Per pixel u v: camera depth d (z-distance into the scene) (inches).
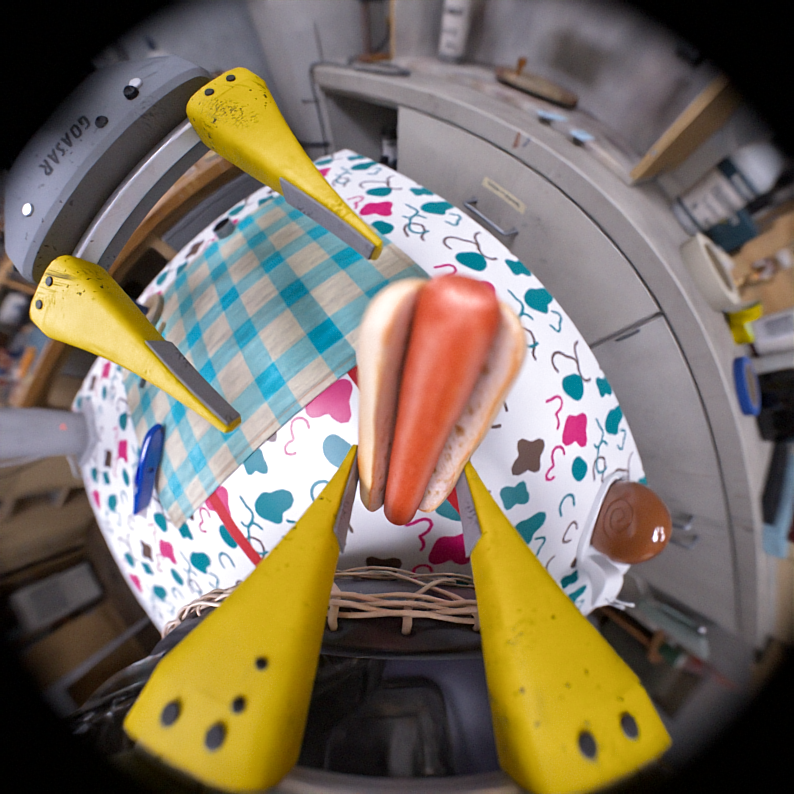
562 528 8.55
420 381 2.21
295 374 8.85
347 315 9.14
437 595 4.19
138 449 8.24
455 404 2.31
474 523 3.14
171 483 8.06
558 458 8.90
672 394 7.28
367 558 8.29
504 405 9.07
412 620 3.05
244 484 8.44
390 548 8.37
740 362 3.89
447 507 8.61
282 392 8.76
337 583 4.73
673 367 6.64
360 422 3.21
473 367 1.97
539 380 9.23
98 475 7.74
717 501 5.56
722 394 4.40
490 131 6.12
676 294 4.82
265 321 9.06
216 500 8.26
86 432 7.40
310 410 8.86
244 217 9.87
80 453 7.13
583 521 8.59
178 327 8.97
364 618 3.03
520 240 11.52
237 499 8.34
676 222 5.27
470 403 3.04
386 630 2.72
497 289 9.63
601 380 9.37
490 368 2.43
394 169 18.56
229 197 15.22
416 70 6.37
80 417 7.15
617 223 5.36
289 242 9.57
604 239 6.56
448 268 9.66
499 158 7.36
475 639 2.50
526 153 6.02
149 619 24.51
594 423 9.12
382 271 9.41
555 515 8.62
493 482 8.75
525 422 9.02
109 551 30.90
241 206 10.19
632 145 5.79
